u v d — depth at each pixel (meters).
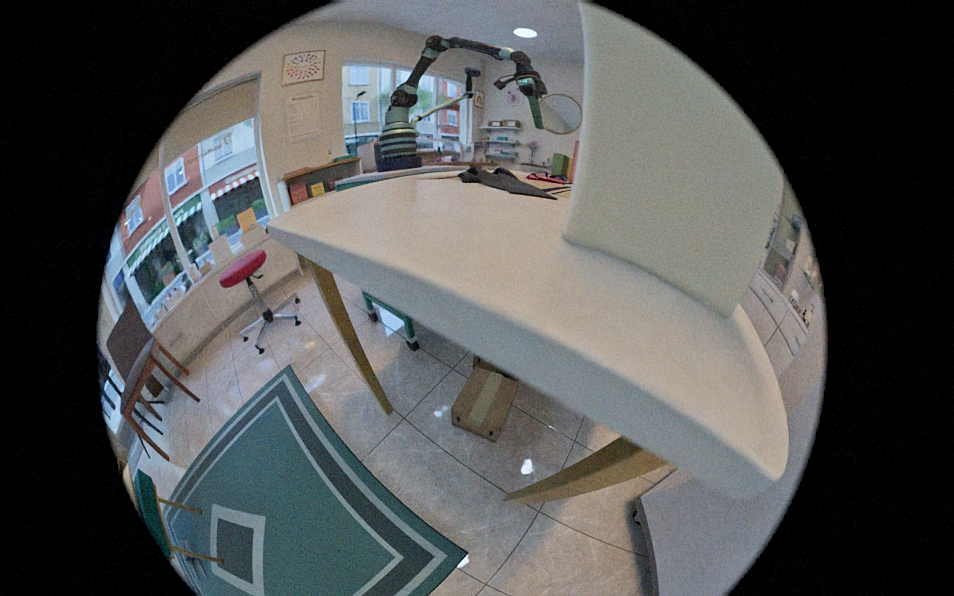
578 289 0.075
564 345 0.058
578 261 0.094
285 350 1.019
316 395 0.845
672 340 0.058
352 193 0.291
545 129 2.143
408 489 0.620
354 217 0.152
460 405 0.699
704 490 0.218
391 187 0.289
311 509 0.512
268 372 0.907
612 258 0.103
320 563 0.377
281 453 0.634
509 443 0.741
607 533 0.466
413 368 0.969
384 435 0.750
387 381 0.917
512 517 0.557
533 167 2.477
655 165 0.056
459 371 0.962
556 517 0.543
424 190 0.237
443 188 0.247
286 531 0.423
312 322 1.182
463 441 0.748
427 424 0.790
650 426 0.050
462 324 0.080
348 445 0.709
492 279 0.077
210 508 0.325
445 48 0.235
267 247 1.225
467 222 0.127
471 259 0.088
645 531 0.364
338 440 0.713
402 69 1.142
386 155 0.569
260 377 0.880
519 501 0.445
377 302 0.980
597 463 0.183
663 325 0.063
